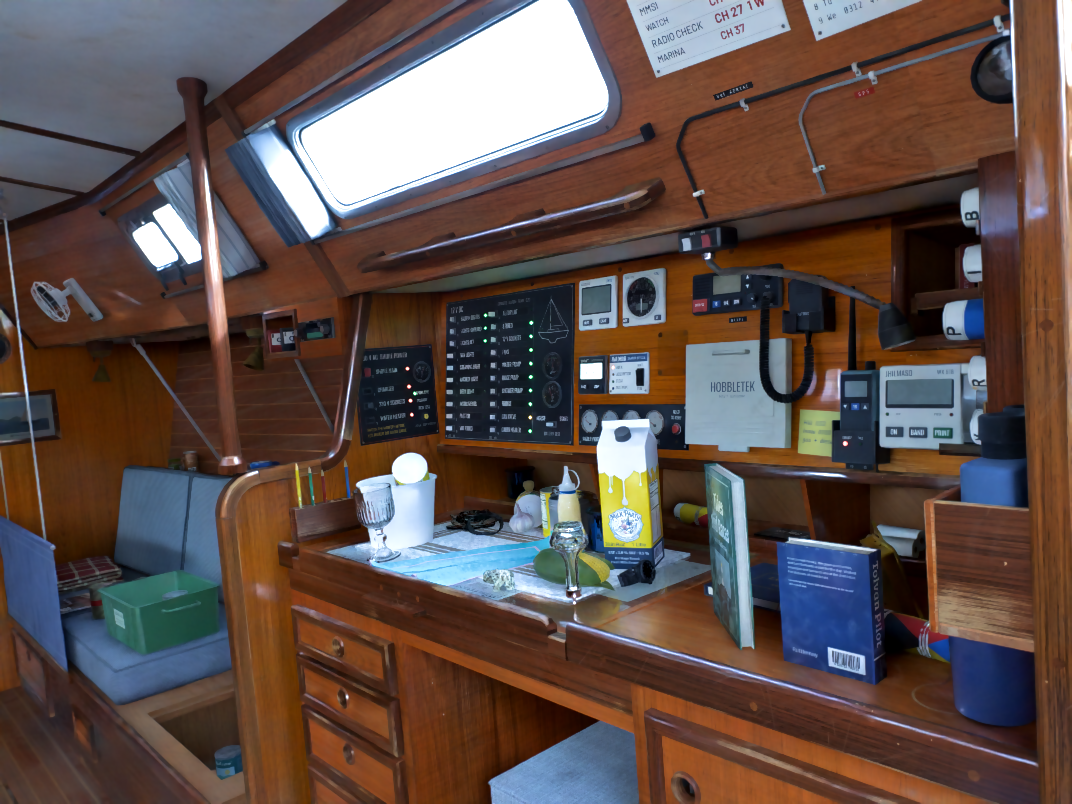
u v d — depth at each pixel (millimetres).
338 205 1770
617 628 1176
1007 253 830
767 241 1415
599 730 1597
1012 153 817
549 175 1332
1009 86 692
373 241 1770
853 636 941
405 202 1614
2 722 3066
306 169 1745
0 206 2562
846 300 1306
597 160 1252
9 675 3402
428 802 1549
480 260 1583
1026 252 633
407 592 1439
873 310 1273
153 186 2272
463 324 2056
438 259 1665
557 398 1795
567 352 1775
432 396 2113
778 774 903
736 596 1055
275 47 1543
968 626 699
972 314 877
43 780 2590
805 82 975
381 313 2013
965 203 923
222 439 1750
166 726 2396
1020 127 627
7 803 2465
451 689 1586
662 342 1584
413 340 2077
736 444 1421
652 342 1603
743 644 1061
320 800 1820
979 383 939
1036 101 617
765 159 1078
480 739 1635
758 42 986
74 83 1732
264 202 1789
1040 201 622
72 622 2793
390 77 1416
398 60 1372
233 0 1371
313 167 1743
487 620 1272
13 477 3412
